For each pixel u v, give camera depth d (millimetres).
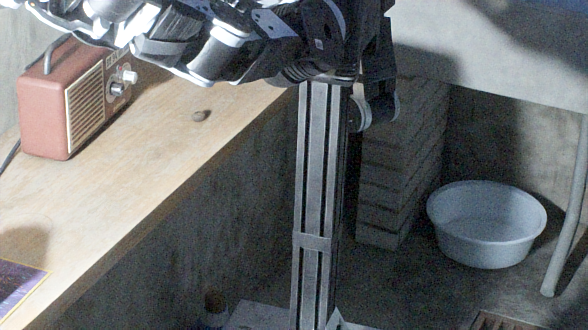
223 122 1907
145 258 2431
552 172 3392
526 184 3445
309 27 1449
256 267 3032
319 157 1730
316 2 1487
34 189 1699
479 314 3015
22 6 1819
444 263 3215
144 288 2458
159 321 2564
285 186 3090
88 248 1570
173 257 2556
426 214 3438
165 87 2014
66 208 1657
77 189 1704
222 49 1293
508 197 3380
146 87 2012
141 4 1244
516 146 3405
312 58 1446
